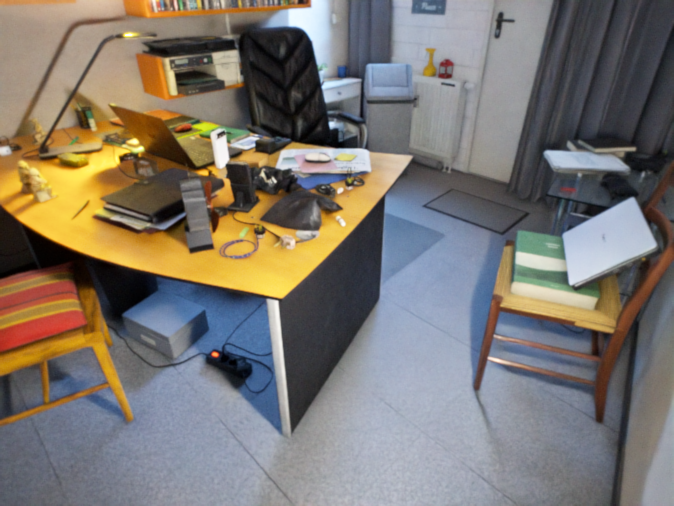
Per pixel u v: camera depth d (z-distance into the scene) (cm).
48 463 150.3
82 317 143.0
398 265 251.1
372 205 151.0
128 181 170.6
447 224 292.5
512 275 158.3
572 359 188.6
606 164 200.9
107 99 243.4
